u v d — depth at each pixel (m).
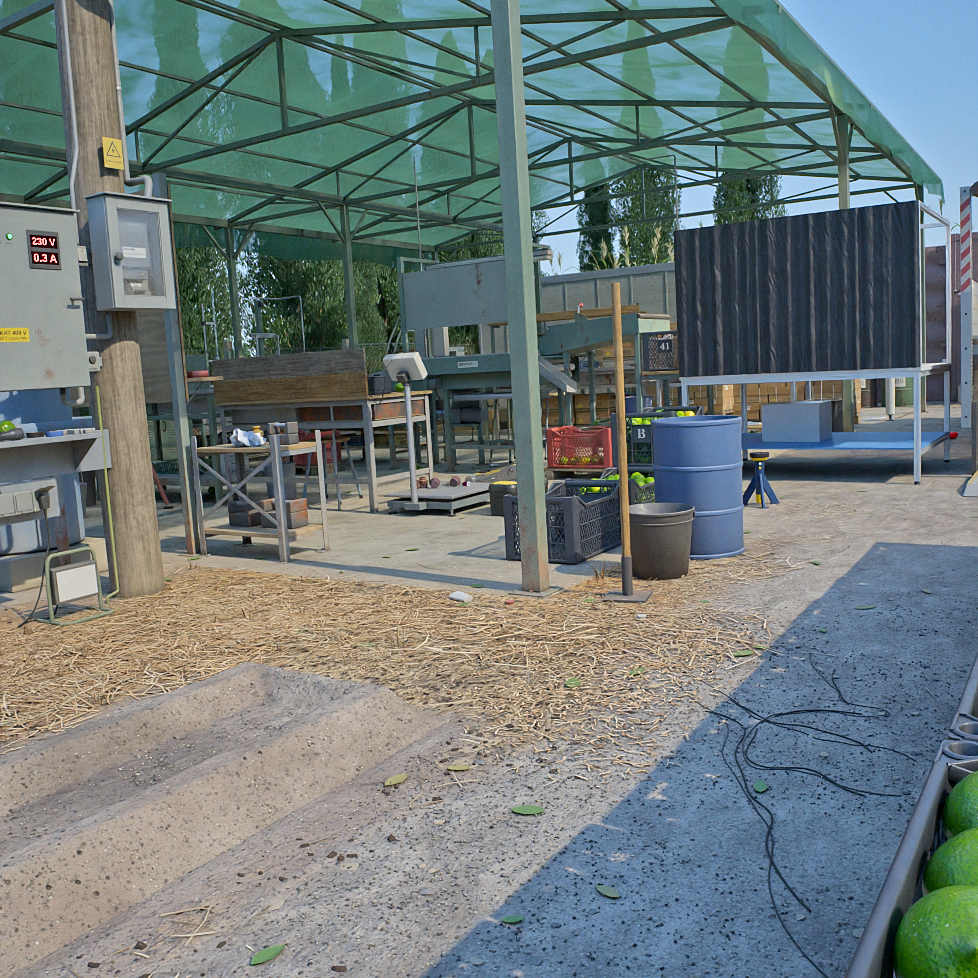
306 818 1.879
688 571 3.877
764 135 10.225
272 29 7.656
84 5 3.709
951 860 0.513
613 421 5.205
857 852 1.626
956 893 0.442
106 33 3.790
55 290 3.477
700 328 6.549
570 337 7.487
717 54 7.019
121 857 1.646
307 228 13.436
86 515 6.772
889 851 1.621
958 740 0.669
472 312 7.692
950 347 6.826
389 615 3.430
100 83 3.767
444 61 8.266
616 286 3.349
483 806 1.897
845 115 8.015
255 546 5.079
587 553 4.242
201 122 9.044
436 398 10.797
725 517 4.065
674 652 2.827
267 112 9.222
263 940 1.467
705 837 1.717
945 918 0.430
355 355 5.948
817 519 4.889
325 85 8.869
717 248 6.401
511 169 3.452
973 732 0.690
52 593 3.579
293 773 1.994
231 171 10.574
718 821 1.774
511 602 3.514
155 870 1.658
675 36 5.895
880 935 0.445
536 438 3.594
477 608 3.482
